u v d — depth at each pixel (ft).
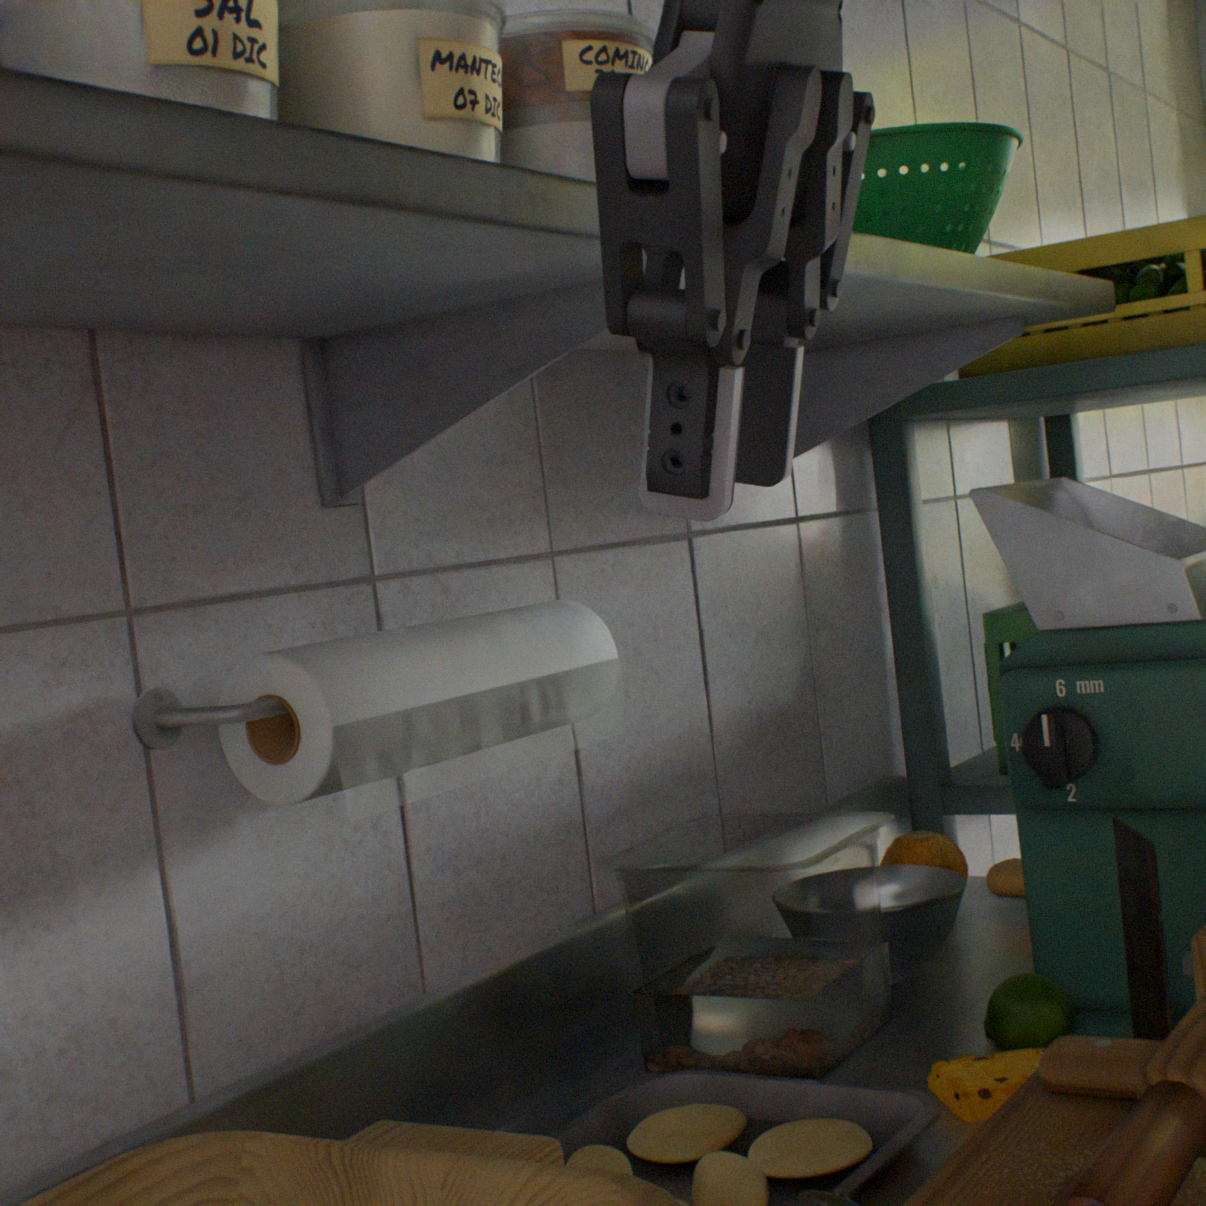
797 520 5.223
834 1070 3.777
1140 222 8.726
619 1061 4.013
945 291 3.878
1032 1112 2.700
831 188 1.405
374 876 3.484
